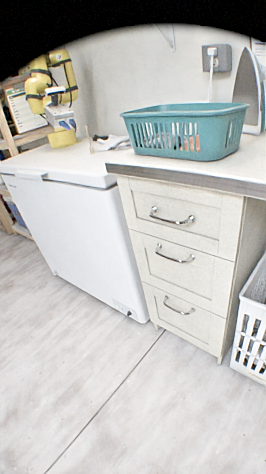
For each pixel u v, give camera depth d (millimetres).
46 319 1394
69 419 954
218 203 528
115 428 917
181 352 1150
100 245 976
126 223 860
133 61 922
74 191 835
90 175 718
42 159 979
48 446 873
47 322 1375
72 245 1153
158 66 885
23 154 1175
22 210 1283
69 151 1021
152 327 1277
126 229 871
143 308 1187
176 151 531
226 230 562
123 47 892
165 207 644
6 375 1129
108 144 970
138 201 692
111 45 908
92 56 999
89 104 1224
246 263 733
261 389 976
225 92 821
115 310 1395
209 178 468
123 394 1022
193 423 907
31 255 1947
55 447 870
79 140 1187
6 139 1194
